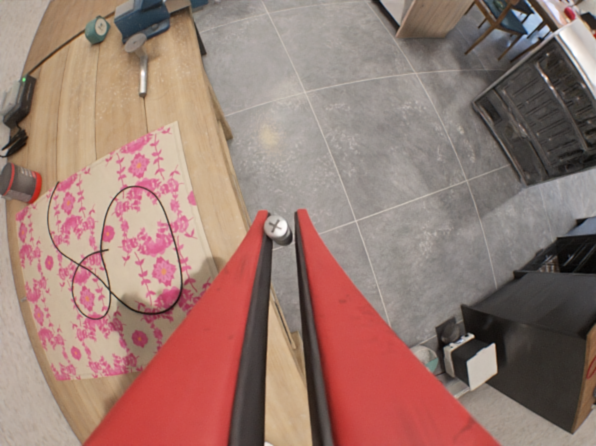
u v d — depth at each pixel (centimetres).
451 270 133.8
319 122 136.5
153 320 37.6
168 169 39.8
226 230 39.8
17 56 35.5
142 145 40.0
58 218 37.6
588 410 41.8
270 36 140.7
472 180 139.7
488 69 151.2
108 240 38.2
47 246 36.9
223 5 142.0
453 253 134.7
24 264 35.9
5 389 20.7
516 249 138.1
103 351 36.1
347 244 131.5
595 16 127.5
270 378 38.0
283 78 137.9
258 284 5.1
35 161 38.1
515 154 134.2
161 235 38.9
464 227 136.6
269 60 138.7
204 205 39.9
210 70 136.1
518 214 140.5
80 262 36.9
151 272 38.3
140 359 36.6
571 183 148.9
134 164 39.6
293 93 137.3
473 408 99.5
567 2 92.4
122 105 40.5
